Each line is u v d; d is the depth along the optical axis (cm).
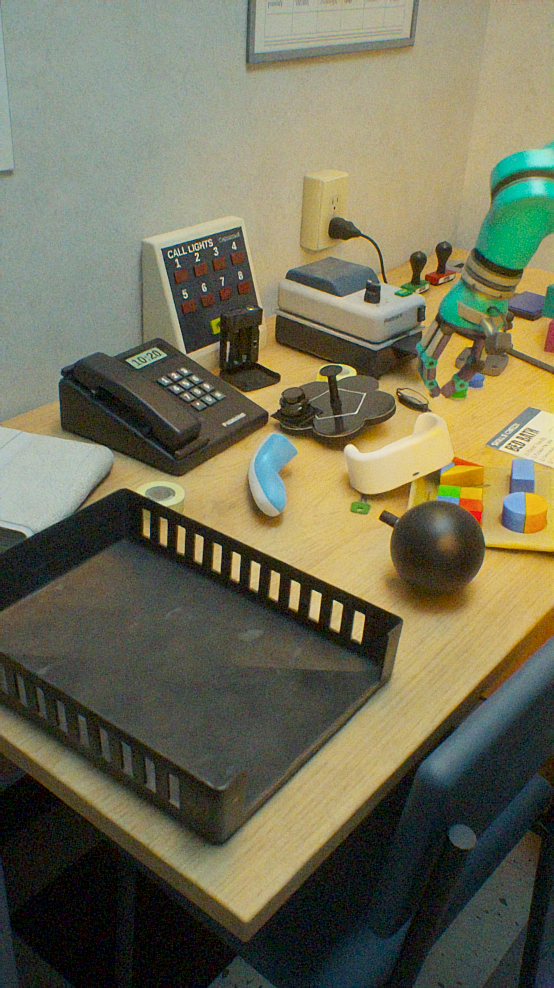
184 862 70.8
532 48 184.4
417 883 79.3
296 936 97.6
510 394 143.6
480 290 100.7
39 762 78.3
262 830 73.6
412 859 76.3
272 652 90.6
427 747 84.2
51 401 134.6
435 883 76.7
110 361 122.5
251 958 97.8
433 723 84.3
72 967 142.4
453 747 73.6
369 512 113.3
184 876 70.1
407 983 84.7
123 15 120.8
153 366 130.2
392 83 170.6
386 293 146.9
